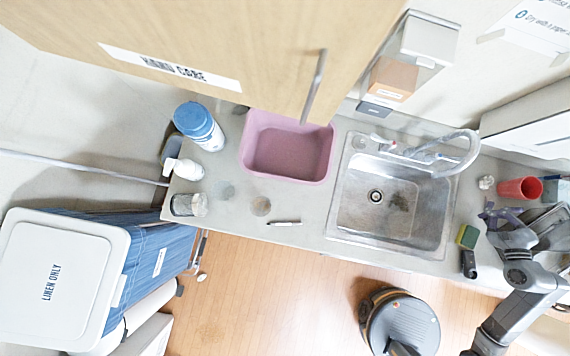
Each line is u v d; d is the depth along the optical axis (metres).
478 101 0.599
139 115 1.147
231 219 0.742
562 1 0.334
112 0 0.172
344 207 0.964
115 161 1.064
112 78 0.932
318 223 0.774
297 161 0.779
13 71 0.614
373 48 0.162
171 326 1.471
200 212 0.656
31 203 0.743
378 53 0.512
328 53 0.177
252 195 0.756
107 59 0.268
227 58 0.213
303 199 0.774
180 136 1.347
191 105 0.557
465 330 1.754
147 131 1.242
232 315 1.566
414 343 1.433
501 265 0.842
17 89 0.632
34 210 0.659
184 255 1.288
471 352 0.710
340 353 1.632
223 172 0.750
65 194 0.854
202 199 0.666
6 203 0.674
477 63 0.479
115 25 0.201
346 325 1.651
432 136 0.824
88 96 0.847
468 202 0.846
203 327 1.539
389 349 1.380
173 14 0.173
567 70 0.447
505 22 0.382
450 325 1.743
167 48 0.218
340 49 0.170
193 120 0.555
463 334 1.750
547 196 0.864
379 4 0.129
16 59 0.614
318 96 0.244
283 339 1.593
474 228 0.805
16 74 0.622
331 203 0.781
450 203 0.834
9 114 0.628
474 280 0.825
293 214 0.767
